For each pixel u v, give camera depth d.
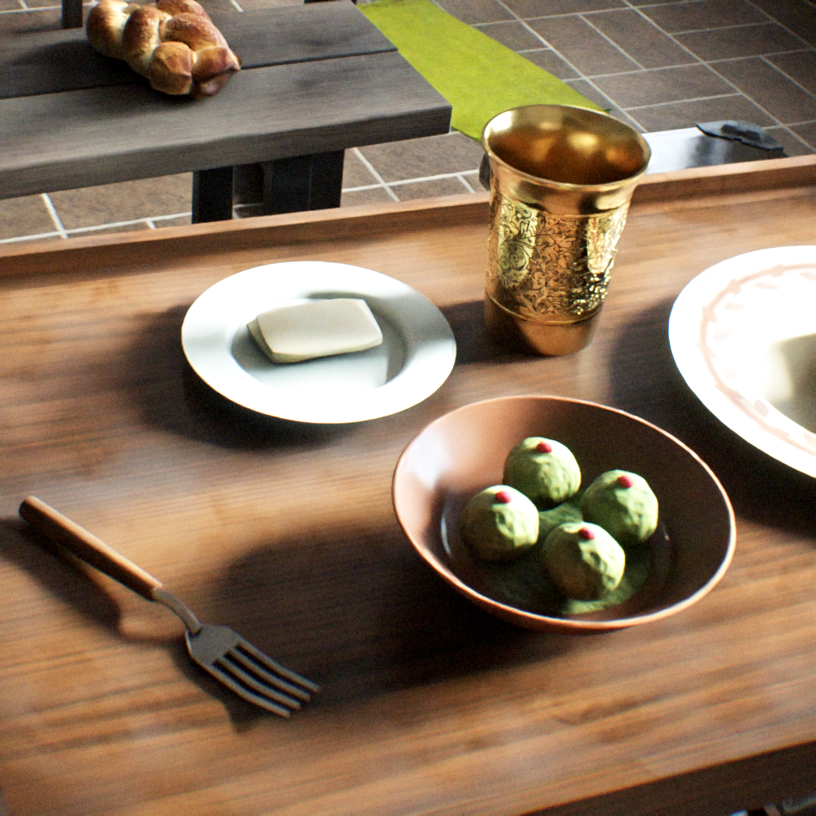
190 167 1.881
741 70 3.246
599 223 0.958
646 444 0.876
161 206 2.616
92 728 0.732
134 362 0.964
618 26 3.376
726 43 3.351
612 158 1.006
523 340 1.002
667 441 0.871
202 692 0.755
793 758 0.737
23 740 0.723
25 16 3.169
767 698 0.782
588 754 0.744
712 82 3.187
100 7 2.018
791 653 0.809
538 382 0.982
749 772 0.730
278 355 0.951
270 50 2.085
